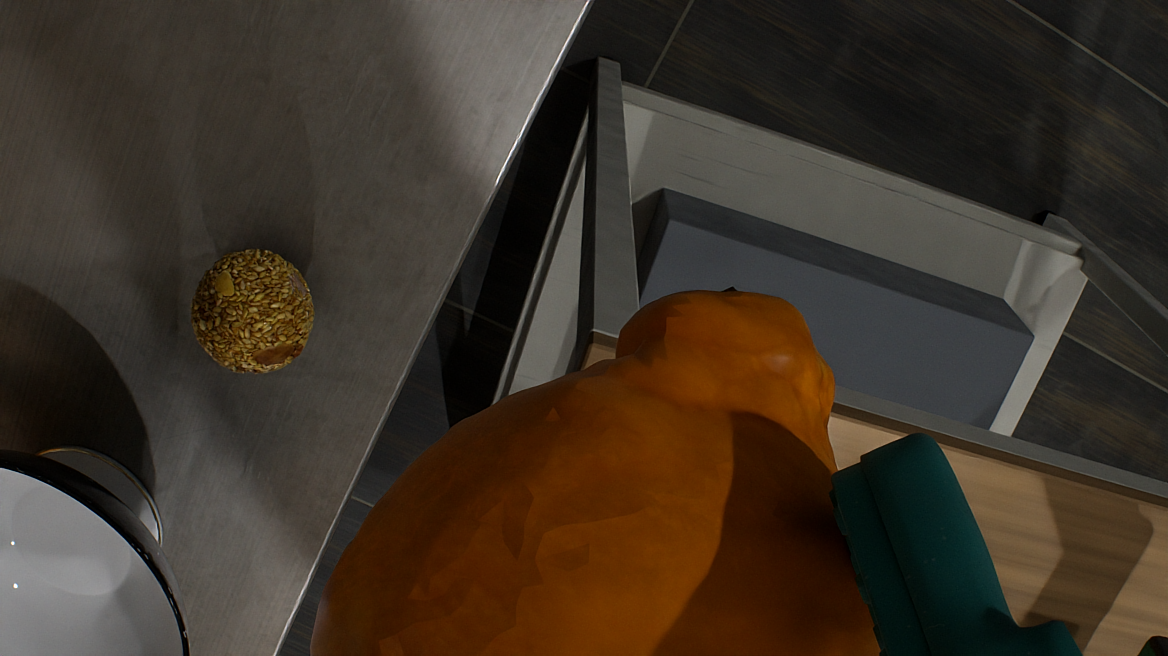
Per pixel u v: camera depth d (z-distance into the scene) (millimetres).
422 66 282
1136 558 570
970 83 1241
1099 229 1312
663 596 102
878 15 1211
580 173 1118
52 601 323
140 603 318
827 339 1082
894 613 90
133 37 276
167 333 308
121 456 323
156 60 279
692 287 1058
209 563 338
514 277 1318
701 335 126
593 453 110
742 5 1204
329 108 285
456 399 1376
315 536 335
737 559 106
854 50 1225
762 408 123
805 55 1226
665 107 1112
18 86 279
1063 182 1288
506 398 129
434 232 299
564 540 104
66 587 325
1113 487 561
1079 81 1242
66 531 317
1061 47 1226
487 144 290
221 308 273
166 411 318
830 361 1091
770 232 1101
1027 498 552
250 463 325
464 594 103
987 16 1212
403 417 1384
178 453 323
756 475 112
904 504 97
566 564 103
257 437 321
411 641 103
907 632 88
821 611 107
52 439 321
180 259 300
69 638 320
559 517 106
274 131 287
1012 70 1236
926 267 1164
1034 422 1411
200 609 345
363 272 303
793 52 1225
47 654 316
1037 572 570
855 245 1153
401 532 113
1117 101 1251
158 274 301
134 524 279
